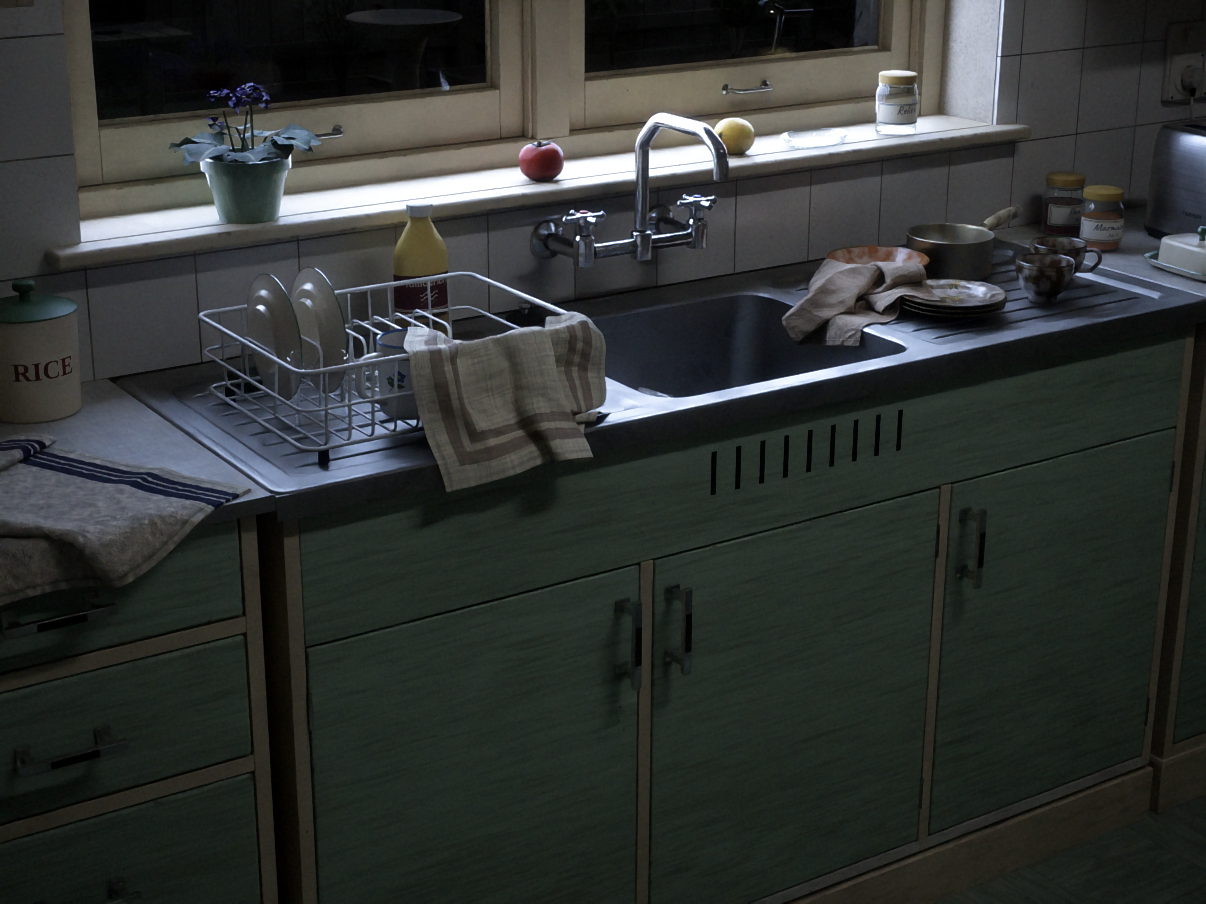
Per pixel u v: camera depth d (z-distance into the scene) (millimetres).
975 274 3132
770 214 3164
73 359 2455
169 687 2223
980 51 3380
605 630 2560
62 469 2276
